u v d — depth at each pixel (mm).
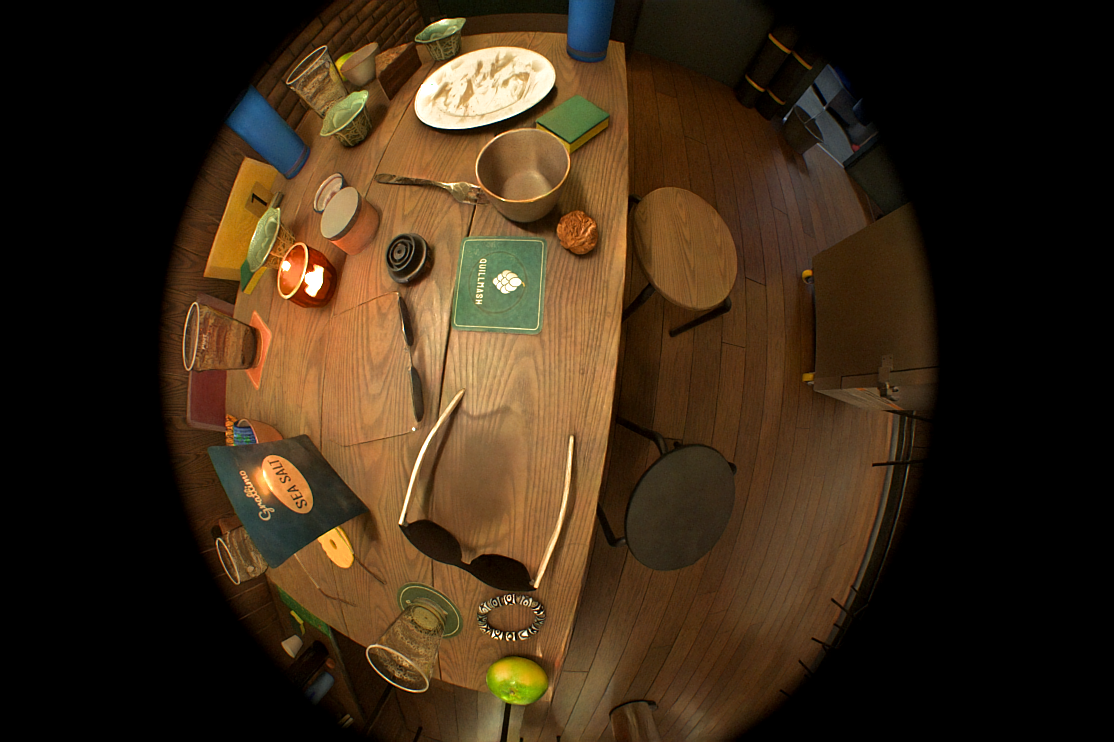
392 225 313
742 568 975
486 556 272
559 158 266
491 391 298
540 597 279
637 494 580
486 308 303
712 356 1055
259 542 114
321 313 305
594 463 293
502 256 307
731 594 962
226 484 116
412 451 292
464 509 287
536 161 290
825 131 1228
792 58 637
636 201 662
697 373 1050
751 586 962
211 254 364
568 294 306
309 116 344
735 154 1143
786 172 1147
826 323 868
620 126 326
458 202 315
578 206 314
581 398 298
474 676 264
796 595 937
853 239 649
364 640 264
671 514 575
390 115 332
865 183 1104
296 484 203
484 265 307
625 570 988
